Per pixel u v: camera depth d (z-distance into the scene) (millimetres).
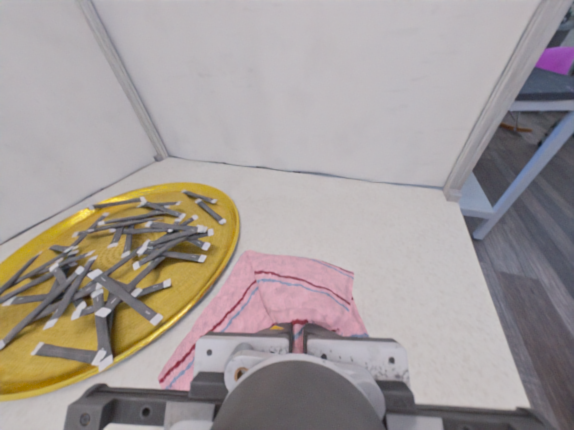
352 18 299
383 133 376
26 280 317
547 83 847
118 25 443
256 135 495
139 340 231
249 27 355
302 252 314
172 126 570
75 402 77
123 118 550
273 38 352
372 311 238
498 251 1176
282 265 222
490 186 1636
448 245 299
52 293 270
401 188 417
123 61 504
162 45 437
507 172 1761
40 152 424
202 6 361
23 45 379
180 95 500
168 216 411
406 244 307
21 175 406
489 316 223
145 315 244
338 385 55
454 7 260
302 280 201
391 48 301
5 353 237
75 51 445
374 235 327
